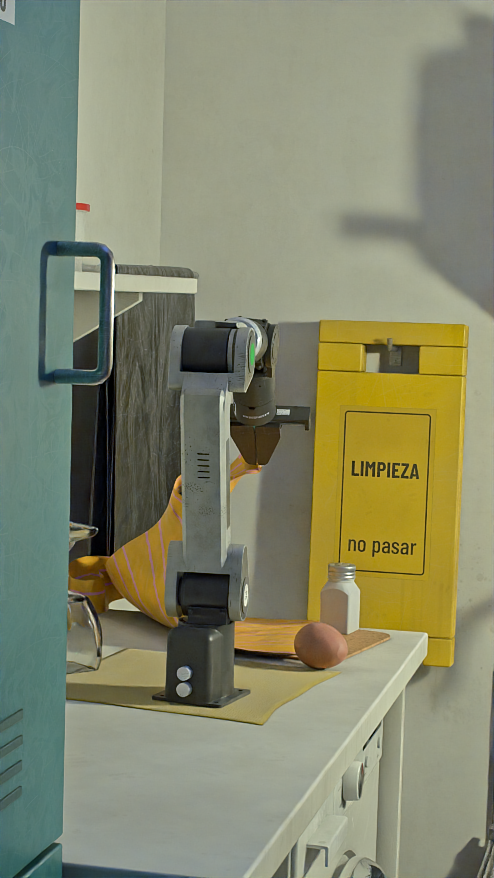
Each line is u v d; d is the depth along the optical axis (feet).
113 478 8.855
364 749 7.656
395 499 9.926
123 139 9.624
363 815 7.800
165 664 7.285
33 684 4.398
